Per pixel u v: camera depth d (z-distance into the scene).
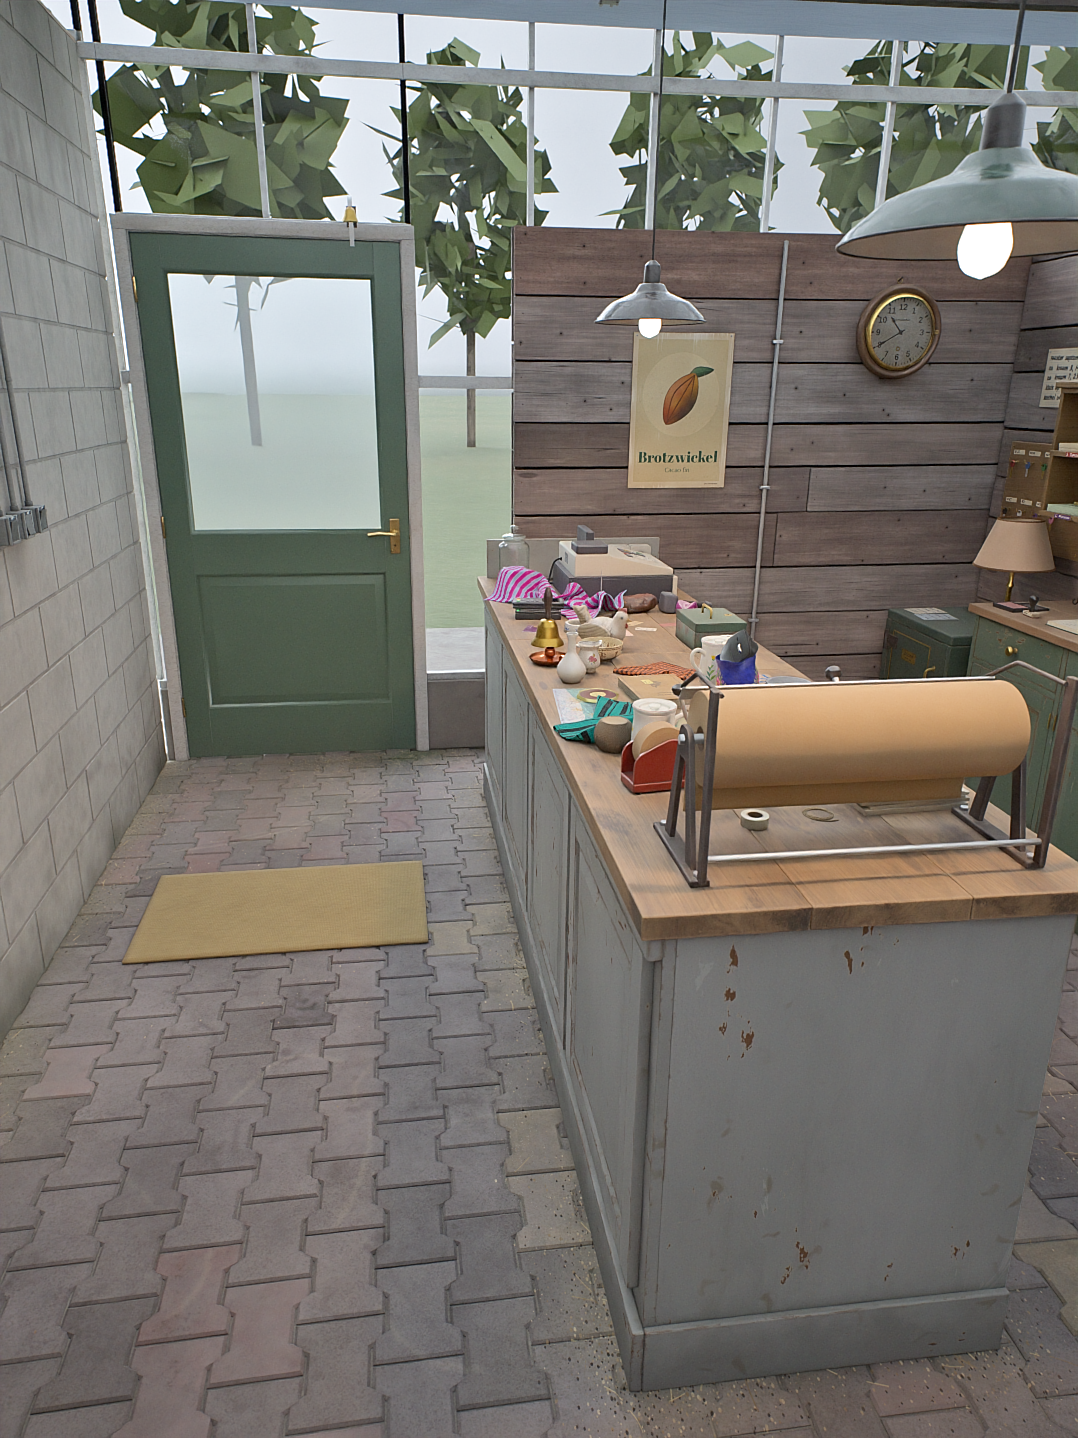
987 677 1.649
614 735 2.025
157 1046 2.609
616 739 2.026
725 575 4.170
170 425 4.103
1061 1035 2.684
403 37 3.815
